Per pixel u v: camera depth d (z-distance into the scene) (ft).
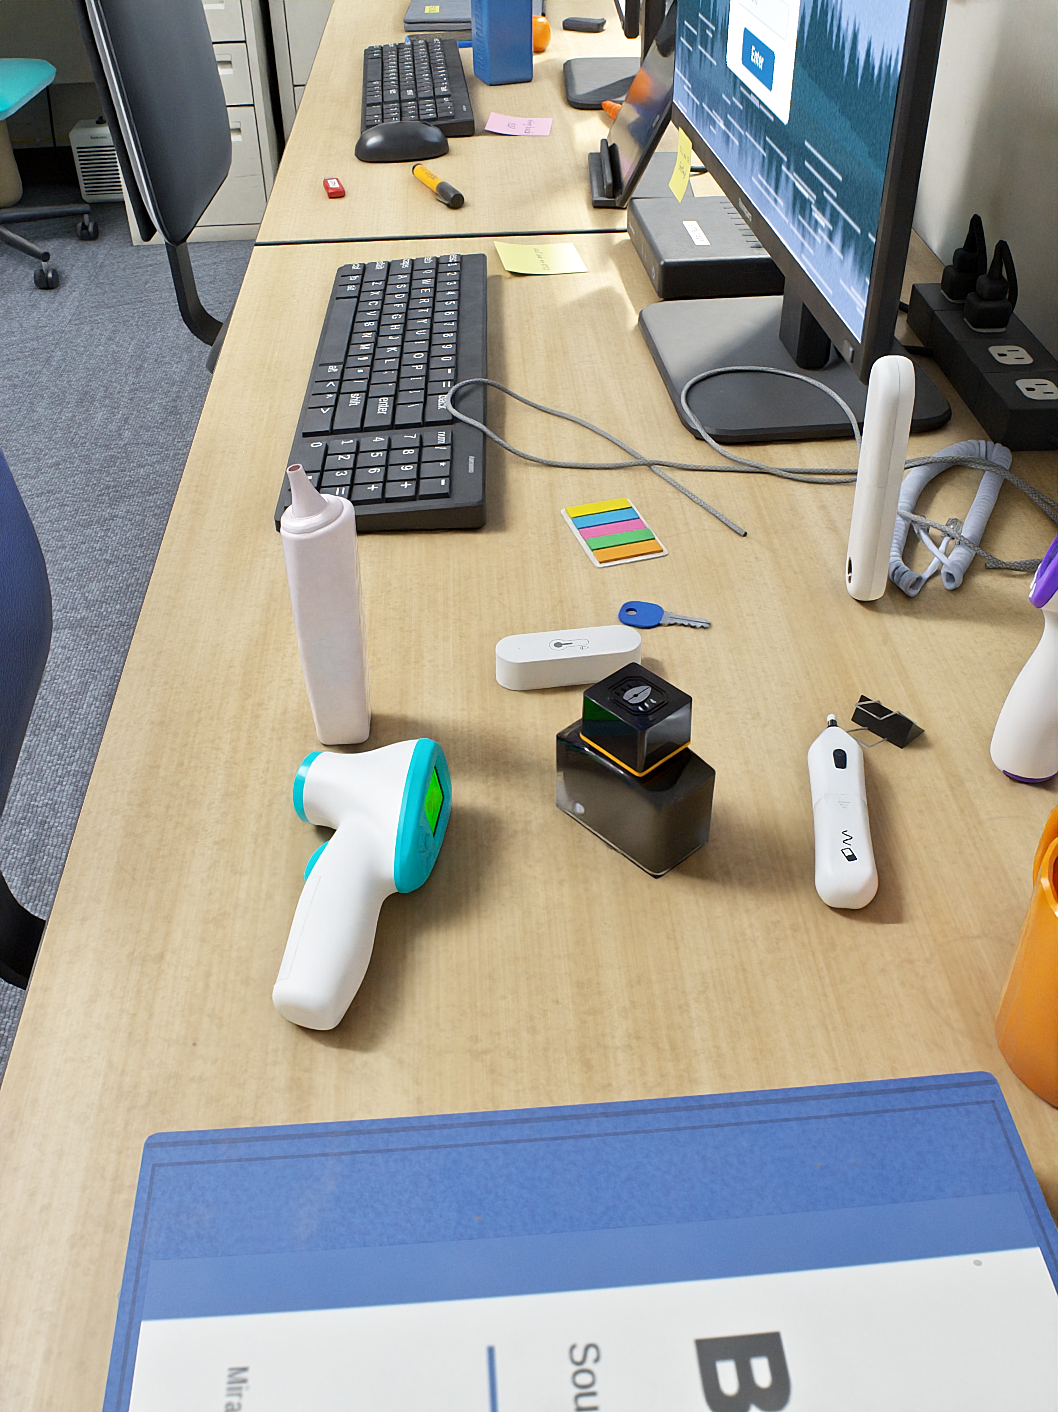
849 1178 1.359
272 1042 1.702
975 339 3.147
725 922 1.853
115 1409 1.180
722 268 3.561
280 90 10.647
